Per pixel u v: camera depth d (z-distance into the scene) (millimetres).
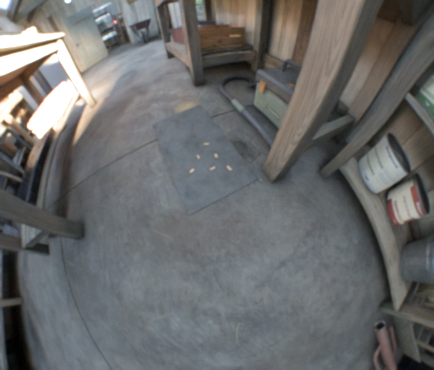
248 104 755
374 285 289
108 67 1606
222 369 227
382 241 278
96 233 474
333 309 301
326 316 293
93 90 1161
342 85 170
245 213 498
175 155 613
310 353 212
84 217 505
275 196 519
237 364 239
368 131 262
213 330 324
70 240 451
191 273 418
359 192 370
